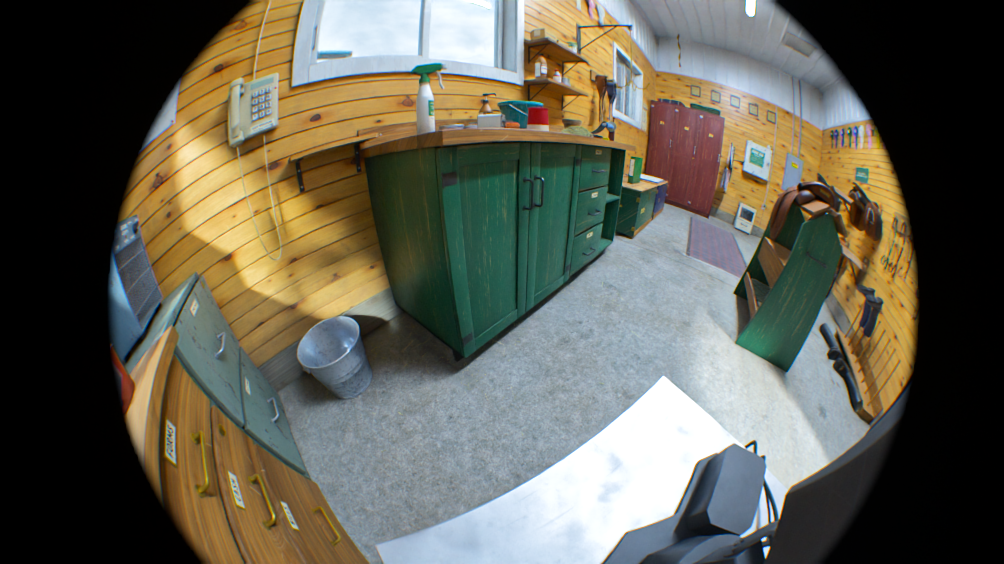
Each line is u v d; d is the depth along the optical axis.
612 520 0.203
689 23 1.352
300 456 0.641
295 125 0.530
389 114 0.813
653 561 0.132
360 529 0.491
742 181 2.968
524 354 1.155
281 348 0.837
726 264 2.020
